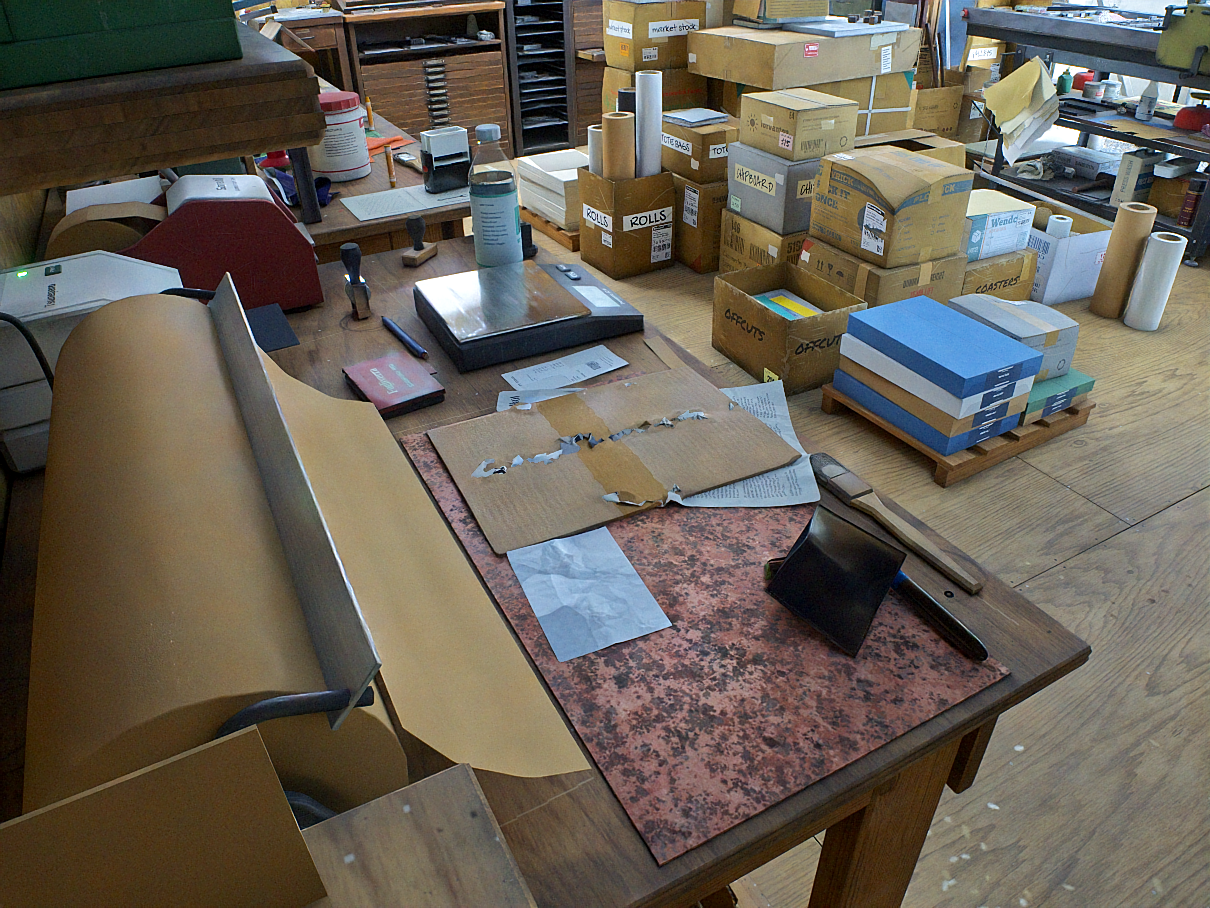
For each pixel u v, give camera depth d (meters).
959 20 4.486
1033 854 1.322
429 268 1.201
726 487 0.732
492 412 0.850
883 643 0.575
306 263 1.052
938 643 0.573
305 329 1.038
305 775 0.350
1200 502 2.085
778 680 0.550
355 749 0.357
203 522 0.403
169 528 0.395
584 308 0.967
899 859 0.682
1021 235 2.910
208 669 0.321
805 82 3.197
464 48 5.005
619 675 0.558
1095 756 1.472
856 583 0.594
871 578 0.601
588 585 0.631
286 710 0.312
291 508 0.425
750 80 3.209
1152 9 5.300
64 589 0.379
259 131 0.184
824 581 0.585
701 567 0.646
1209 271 3.394
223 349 0.606
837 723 0.520
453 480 0.748
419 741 0.520
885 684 0.545
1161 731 1.509
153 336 0.580
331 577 0.370
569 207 3.638
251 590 0.370
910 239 2.536
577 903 0.431
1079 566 1.899
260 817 0.206
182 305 0.644
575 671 0.561
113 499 0.417
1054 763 1.464
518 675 0.499
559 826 0.469
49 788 0.294
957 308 2.391
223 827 0.202
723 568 0.644
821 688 0.544
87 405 0.511
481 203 1.069
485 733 0.437
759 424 0.807
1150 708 1.555
